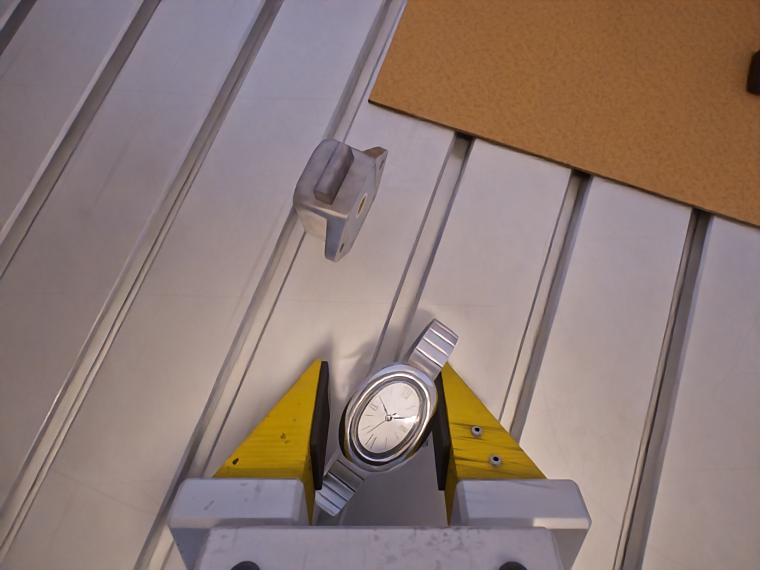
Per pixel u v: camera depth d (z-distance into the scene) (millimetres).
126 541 188
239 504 107
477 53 240
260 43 256
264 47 242
